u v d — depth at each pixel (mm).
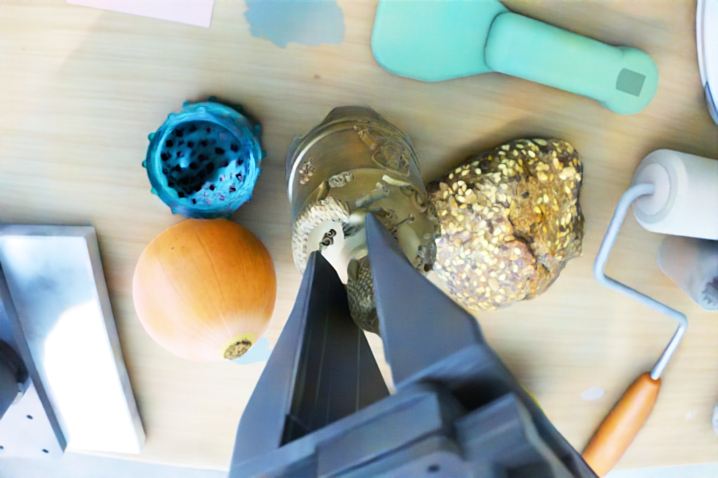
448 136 269
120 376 312
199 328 222
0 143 245
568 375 372
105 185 264
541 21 241
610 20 242
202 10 225
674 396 405
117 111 245
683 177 244
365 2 231
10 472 1527
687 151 285
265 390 123
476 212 255
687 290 294
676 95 266
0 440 318
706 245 285
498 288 275
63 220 272
